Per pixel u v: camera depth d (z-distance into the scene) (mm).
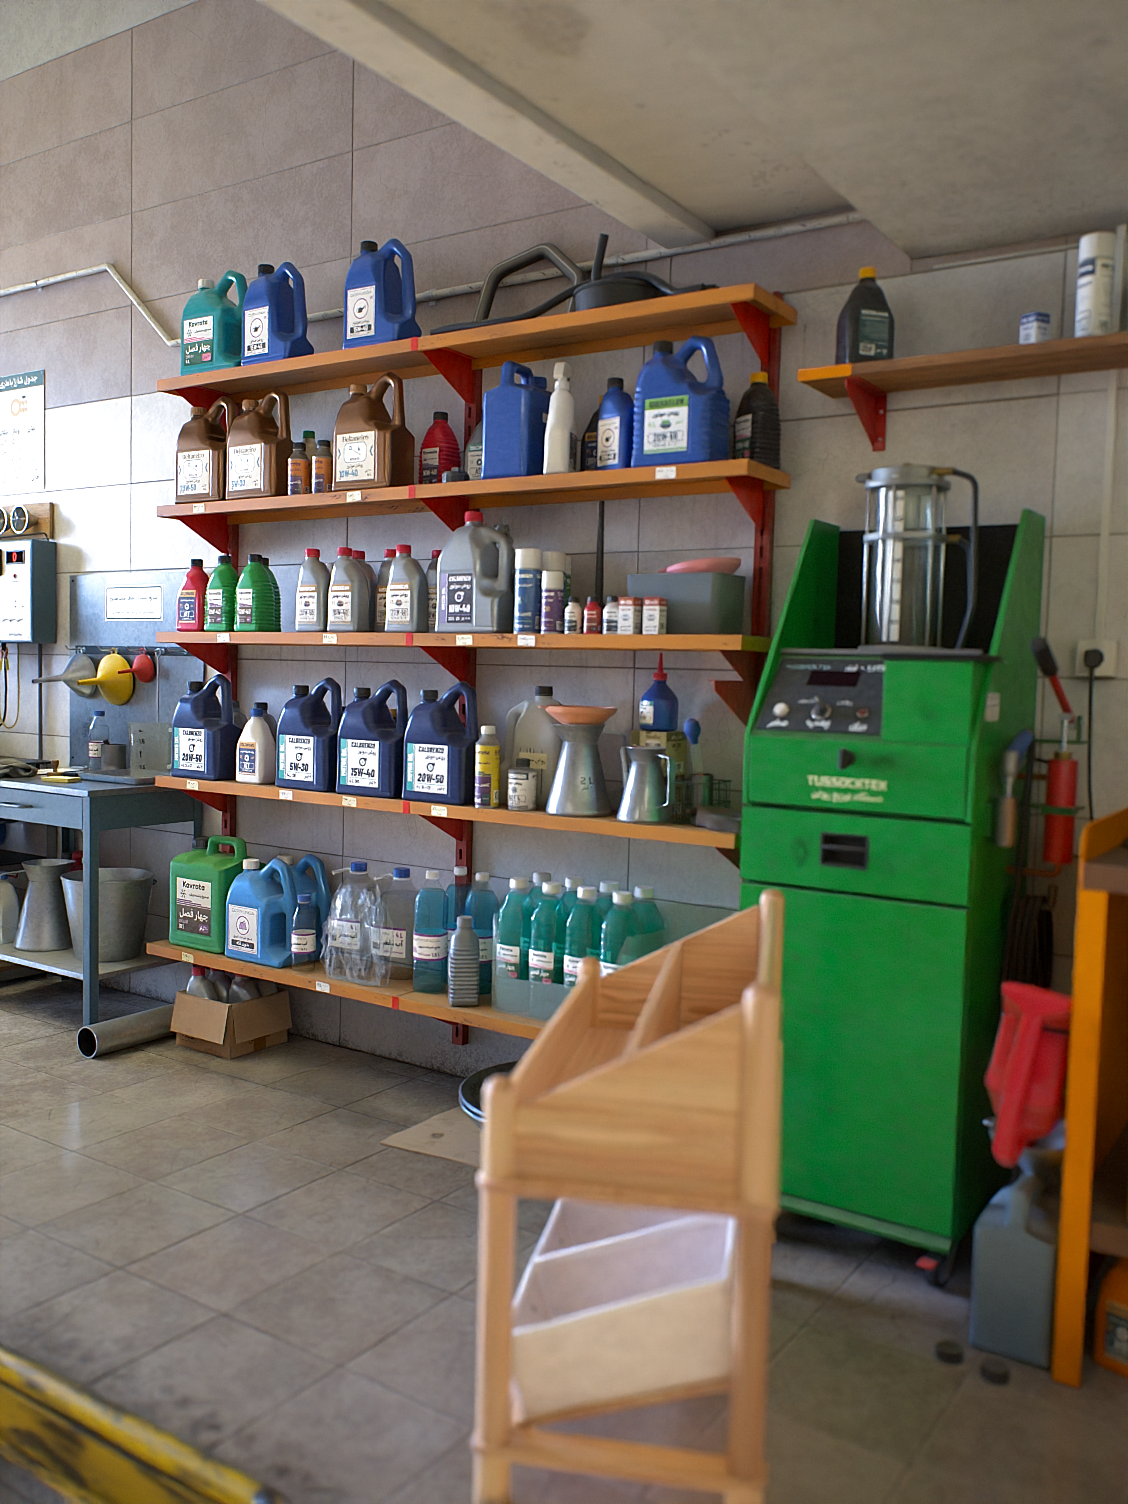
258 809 3937
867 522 2587
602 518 3066
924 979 2327
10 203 4516
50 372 4428
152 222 4096
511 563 3257
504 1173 1662
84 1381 1989
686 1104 1624
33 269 4457
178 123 4008
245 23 3823
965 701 2266
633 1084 1635
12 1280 2307
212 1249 2449
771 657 2576
